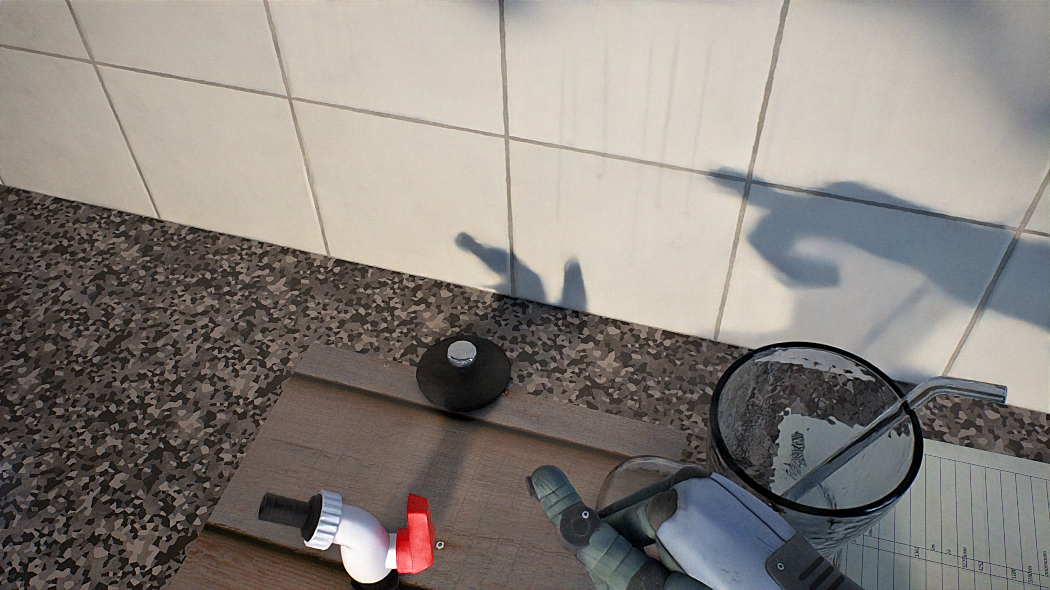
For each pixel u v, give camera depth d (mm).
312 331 684
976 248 543
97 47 640
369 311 695
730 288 626
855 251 571
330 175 664
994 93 471
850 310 608
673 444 612
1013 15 440
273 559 565
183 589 553
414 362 663
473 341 662
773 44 488
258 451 615
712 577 356
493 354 653
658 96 532
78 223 764
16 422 636
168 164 710
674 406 633
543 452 610
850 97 497
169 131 681
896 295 587
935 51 464
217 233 753
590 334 676
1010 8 438
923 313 591
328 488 596
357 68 584
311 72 598
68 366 667
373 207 675
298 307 699
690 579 361
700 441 615
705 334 667
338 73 592
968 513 575
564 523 373
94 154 728
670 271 632
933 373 627
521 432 620
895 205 538
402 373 655
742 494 381
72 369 665
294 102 622
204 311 699
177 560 567
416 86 581
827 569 363
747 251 598
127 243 748
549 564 559
